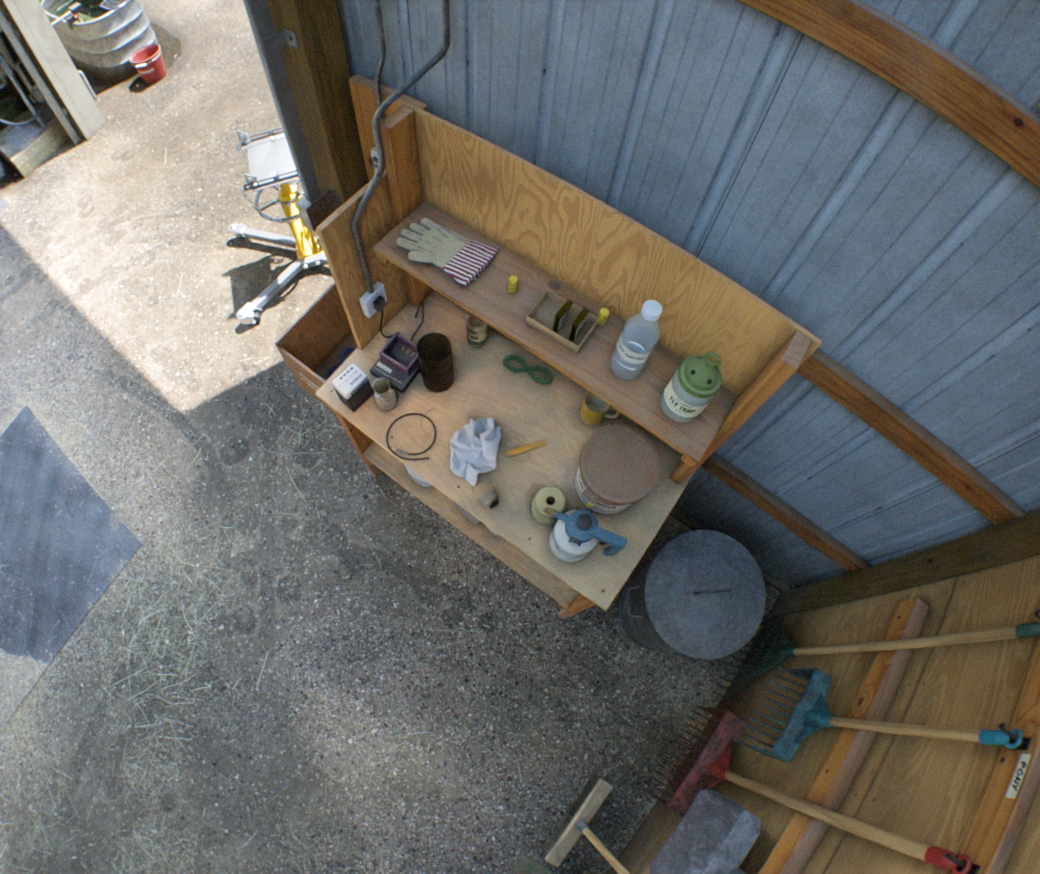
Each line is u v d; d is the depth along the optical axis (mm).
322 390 1815
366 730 2202
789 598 2338
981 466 1214
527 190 1274
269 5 1238
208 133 3438
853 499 1690
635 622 2138
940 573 1391
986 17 570
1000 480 1196
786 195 1067
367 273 1583
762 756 1666
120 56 3514
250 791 2066
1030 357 923
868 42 695
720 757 1748
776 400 1589
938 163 798
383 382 1755
